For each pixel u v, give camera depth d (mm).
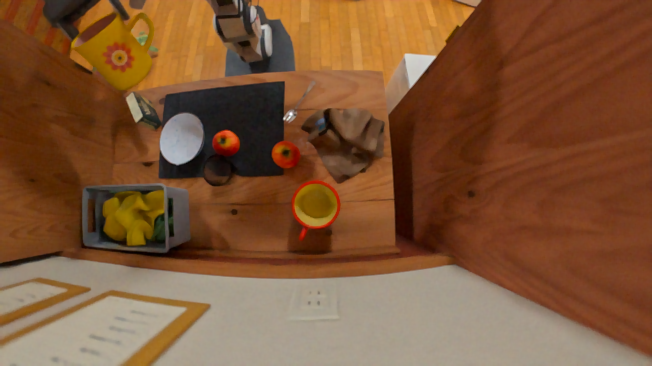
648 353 108
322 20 1594
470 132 396
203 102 641
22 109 327
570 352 140
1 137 287
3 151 291
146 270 413
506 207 304
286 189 623
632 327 123
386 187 632
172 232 538
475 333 202
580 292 176
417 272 431
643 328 115
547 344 158
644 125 125
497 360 156
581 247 181
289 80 661
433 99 537
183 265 429
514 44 261
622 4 125
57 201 416
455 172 457
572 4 169
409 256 529
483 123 355
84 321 188
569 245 195
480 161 370
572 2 168
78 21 1567
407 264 444
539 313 209
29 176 348
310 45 1562
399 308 289
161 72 1512
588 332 156
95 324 188
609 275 149
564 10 179
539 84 231
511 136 291
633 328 122
